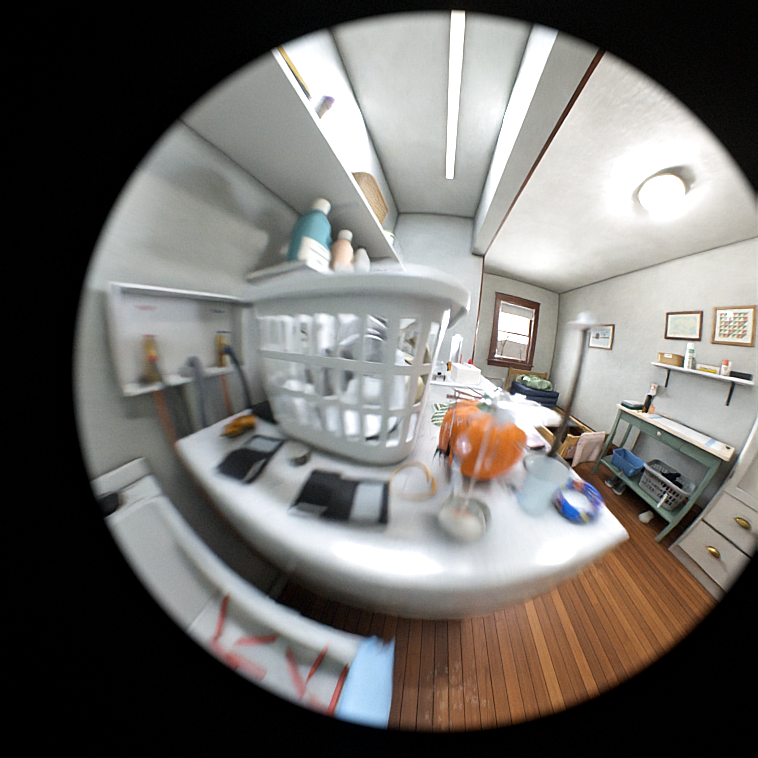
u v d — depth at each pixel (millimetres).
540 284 2755
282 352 176
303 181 221
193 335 154
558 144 307
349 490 169
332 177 242
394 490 187
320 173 214
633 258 907
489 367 3228
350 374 375
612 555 372
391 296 155
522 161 339
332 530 109
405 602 111
